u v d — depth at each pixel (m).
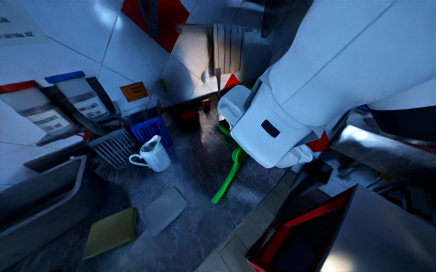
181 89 0.590
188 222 0.235
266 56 0.860
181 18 0.416
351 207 0.254
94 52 0.322
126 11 0.317
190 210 0.254
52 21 0.244
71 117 0.360
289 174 1.241
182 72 0.544
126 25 0.335
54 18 0.243
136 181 0.320
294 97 0.085
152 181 0.318
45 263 0.178
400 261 0.173
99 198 0.260
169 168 0.352
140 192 0.293
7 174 0.316
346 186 0.851
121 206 0.264
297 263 0.501
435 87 0.060
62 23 0.255
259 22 0.648
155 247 0.201
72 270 0.172
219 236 0.212
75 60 0.304
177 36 0.444
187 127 0.524
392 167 0.415
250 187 0.288
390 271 0.166
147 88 0.484
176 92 0.582
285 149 0.109
